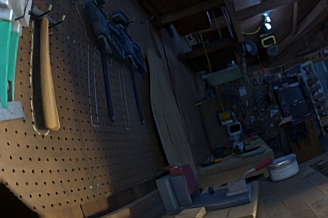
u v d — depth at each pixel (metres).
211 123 2.210
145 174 0.667
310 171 0.483
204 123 2.222
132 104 0.847
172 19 1.833
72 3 0.681
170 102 1.201
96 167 0.455
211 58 3.044
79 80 0.576
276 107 5.144
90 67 0.662
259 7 4.042
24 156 0.266
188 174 0.495
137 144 0.731
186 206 0.411
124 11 1.152
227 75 3.568
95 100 0.612
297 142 2.882
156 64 1.210
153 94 0.990
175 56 2.127
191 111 1.916
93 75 0.660
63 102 0.467
